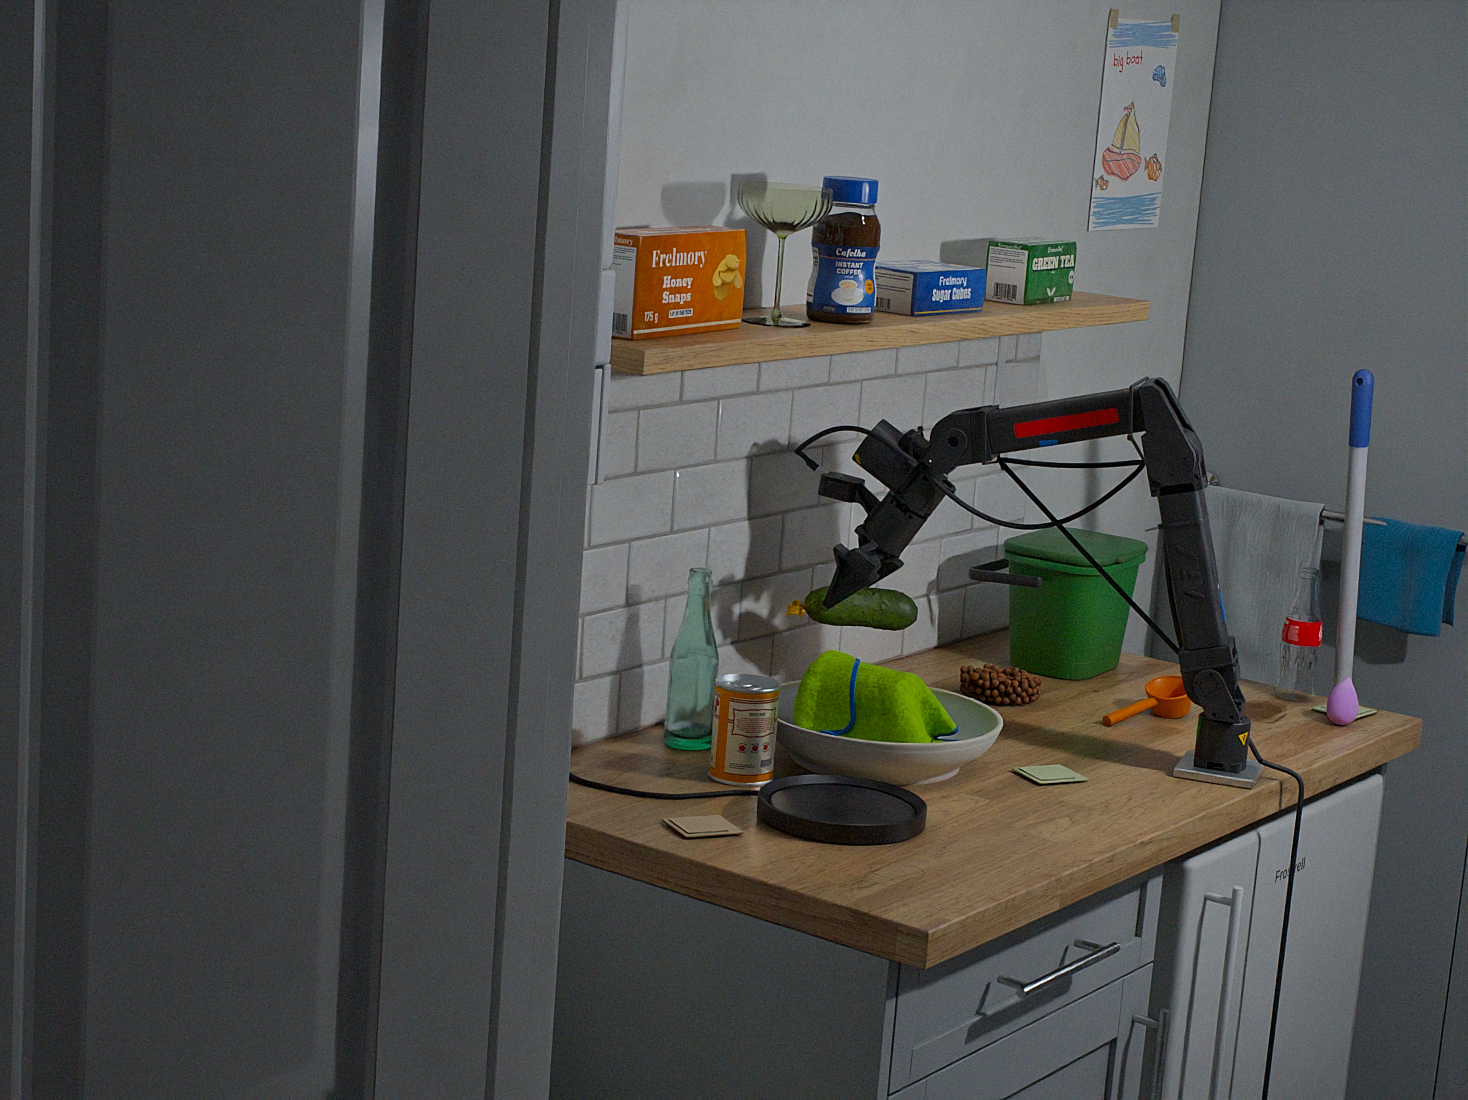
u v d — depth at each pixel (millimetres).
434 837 1777
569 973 2855
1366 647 4047
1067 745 3272
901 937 2597
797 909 2667
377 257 1654
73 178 1457
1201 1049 3196
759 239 3224
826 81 3277
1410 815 4038
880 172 3407
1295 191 4027
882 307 3293
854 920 2627
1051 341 3834
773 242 3248
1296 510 4006
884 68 3372
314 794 1685
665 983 2779
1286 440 4084
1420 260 3926
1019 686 3444
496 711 1804
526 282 1750
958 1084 2767
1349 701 3445
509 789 1892
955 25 3486
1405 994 4077
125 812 1563
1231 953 3112
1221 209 4101
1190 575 3138
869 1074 2639
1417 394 3953
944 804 2992
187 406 1545
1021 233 3713
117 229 1481
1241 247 4089
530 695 1888
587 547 3057
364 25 1601
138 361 1510
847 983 2641
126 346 1501
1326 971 3472
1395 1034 4094
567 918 2848
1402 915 4064
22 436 1452
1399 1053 4094
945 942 2608
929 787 3053
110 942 1572
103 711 1536
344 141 1604
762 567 3342
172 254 1516
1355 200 3973
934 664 3625
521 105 1716
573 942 2847
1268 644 4052
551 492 1866
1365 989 4115
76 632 1513
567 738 1950
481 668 1784
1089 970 2964
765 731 2997
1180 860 3096
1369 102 3943
